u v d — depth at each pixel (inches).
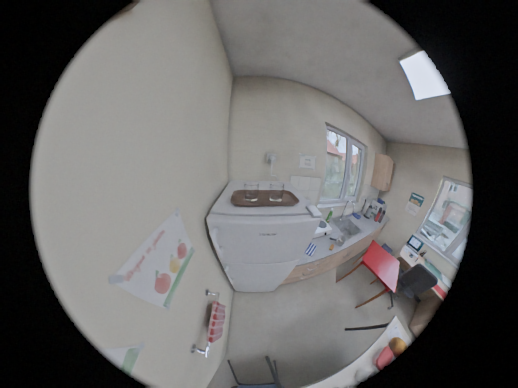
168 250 7.33
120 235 2.04
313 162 37.46
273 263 21.86
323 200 46.82
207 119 16.30
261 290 34.06
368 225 30.03
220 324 6.16
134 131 2.90
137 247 3.32
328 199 47.62
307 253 28.70
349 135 31.45
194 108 10.64
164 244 6.99
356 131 27.80
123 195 2.89
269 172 39.85
